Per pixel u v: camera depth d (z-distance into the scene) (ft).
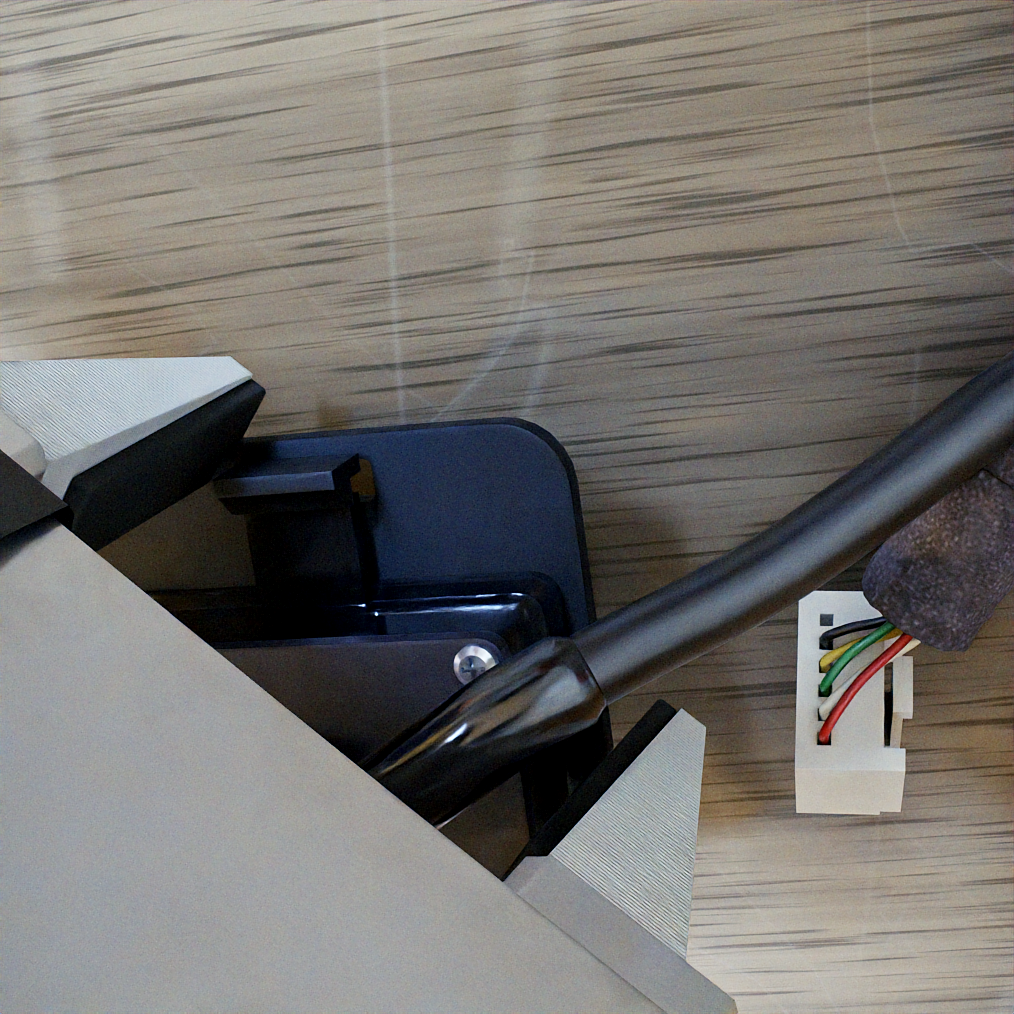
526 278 0.616
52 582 0.429
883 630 0.599
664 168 0.590
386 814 0.424
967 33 0.554
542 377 0.632
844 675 0.609
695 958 0.739
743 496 0.640
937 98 0.564
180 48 0.599
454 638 0.565
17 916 0.361
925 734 0.672
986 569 0.575
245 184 0.618
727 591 0.526
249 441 0.618
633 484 0.645
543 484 0.594
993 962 0.715
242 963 0.377
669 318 0.614
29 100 0.617
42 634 0.416
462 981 0.399
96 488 0.545
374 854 0.414
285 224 0.622
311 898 0.397
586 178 0.596
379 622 0.590
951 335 0.599
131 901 0.376
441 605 0.598
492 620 0.577
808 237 0.593
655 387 0.626
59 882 0.371
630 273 0.609
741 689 0.676
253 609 0.621
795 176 0.584
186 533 0.630
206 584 0.632
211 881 0.389
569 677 0.519
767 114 0.576
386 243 0.619
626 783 0.545
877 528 0.531
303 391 0.650
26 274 0.648
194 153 0.616
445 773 0.519
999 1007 0.725
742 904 0.722
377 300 0.629
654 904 0.508
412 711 0.574
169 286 0.640
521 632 0.579
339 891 0.402
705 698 0.681
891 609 0.585
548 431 0.641
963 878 0.699
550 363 0.629
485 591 0.602
